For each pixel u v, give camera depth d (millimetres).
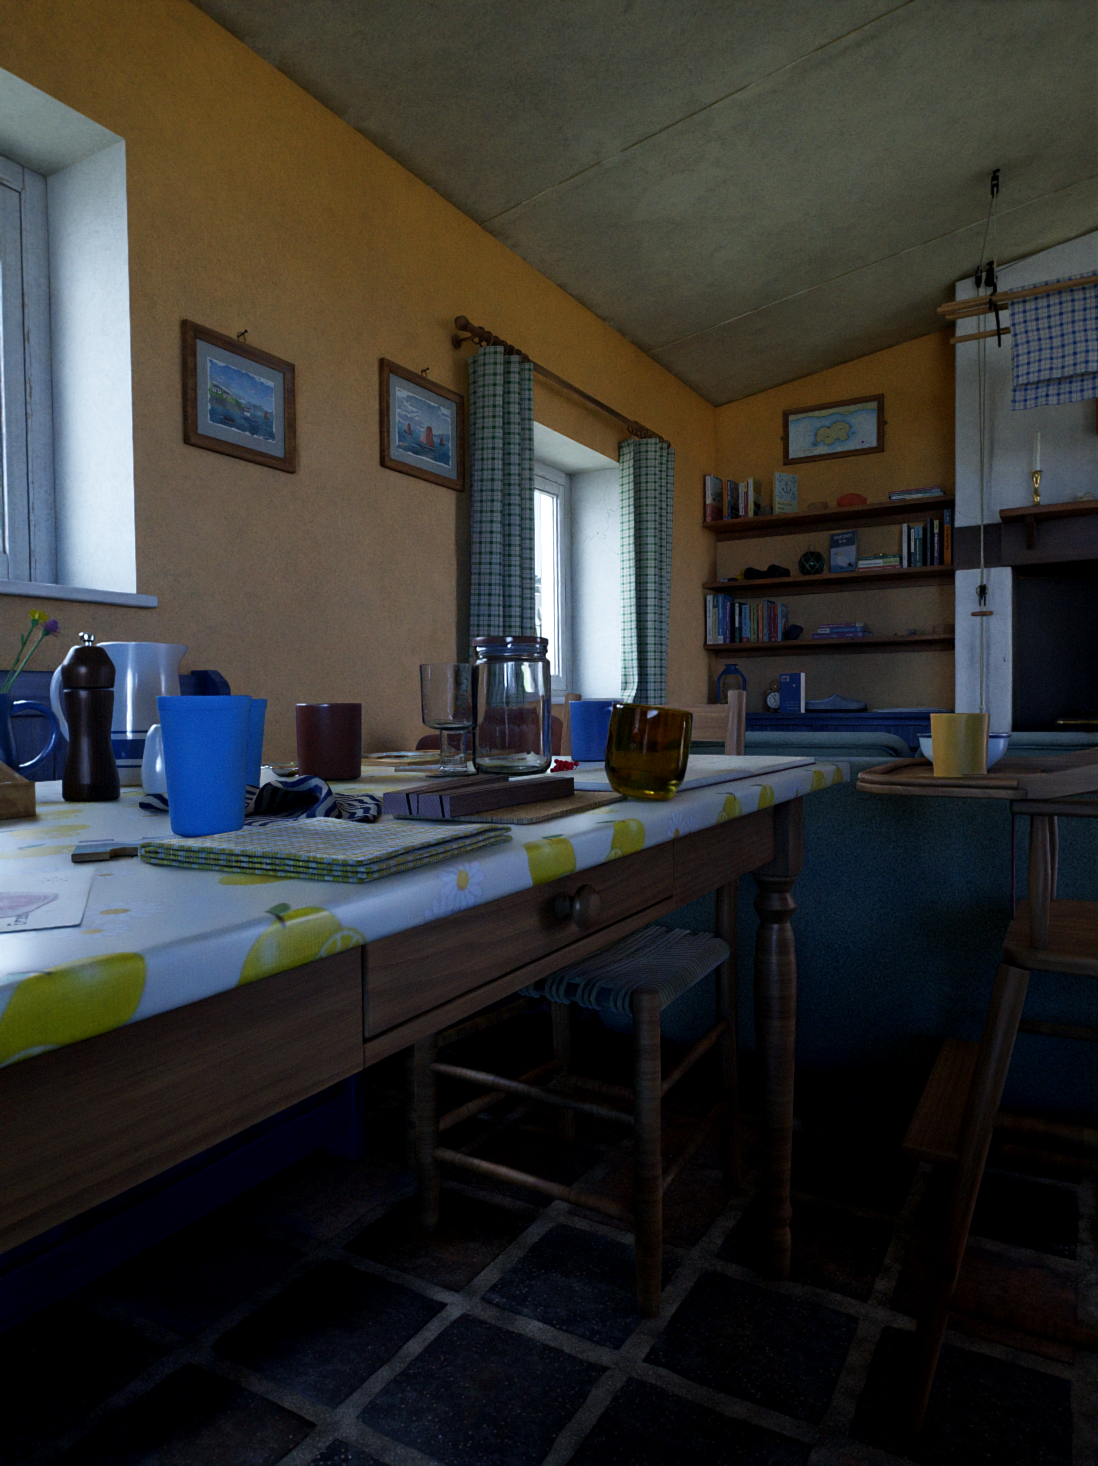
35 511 1913
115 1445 1085
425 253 2623
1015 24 2349
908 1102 1984
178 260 1914
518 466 2777
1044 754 1710
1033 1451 1061
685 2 2127
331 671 2305
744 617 4435
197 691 1910
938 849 1676
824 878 1779
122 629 1807
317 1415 1130
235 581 2045
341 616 2335
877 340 4133
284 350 2166
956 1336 1257
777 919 1354
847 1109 1953
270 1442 1087
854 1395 1152
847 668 4372
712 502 4497
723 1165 1636
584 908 769
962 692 3714
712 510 4497
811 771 1227
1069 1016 1579
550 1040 2374
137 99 1830
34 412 1910
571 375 3362
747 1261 1427
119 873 525
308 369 2233
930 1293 1092
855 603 4345
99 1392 1169
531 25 2127
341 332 2330
